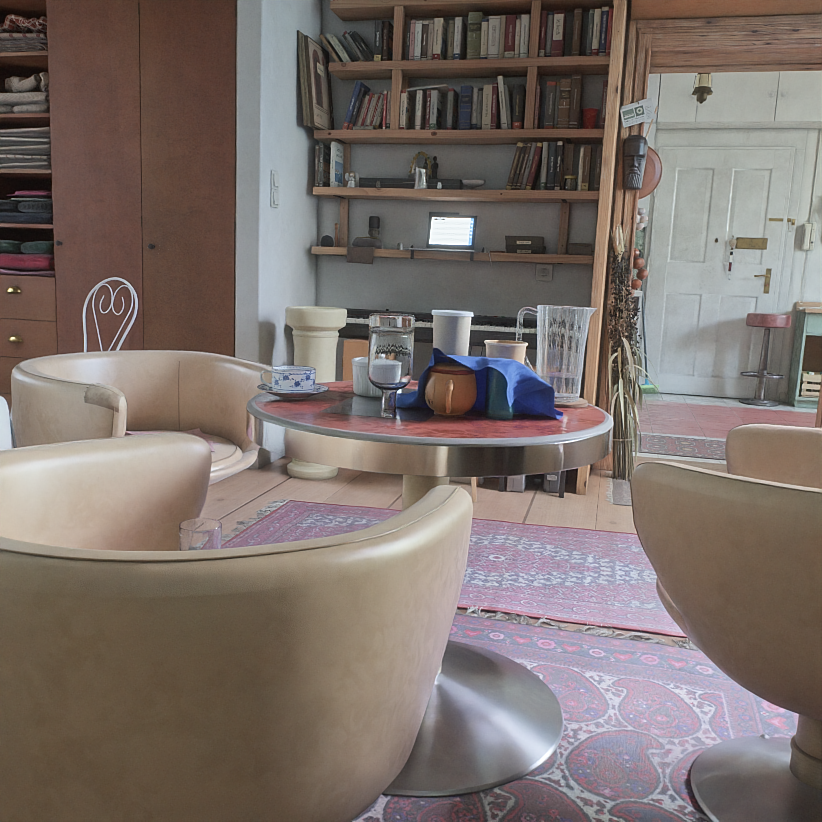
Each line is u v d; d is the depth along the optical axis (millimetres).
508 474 1344
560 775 1557
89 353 2458
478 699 1691
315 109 3999
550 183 3872
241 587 754
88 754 754
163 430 2547
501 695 1724
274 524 3022
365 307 4370
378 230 4240
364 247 4102
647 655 2076
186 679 748
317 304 4436
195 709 755
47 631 736
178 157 3866
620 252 3879
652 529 1320
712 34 3736
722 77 6460
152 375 2547
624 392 3922
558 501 3526
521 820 1423
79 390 1930
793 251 6820
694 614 1280
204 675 752
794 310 6887
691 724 1759
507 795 1490
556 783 1532
